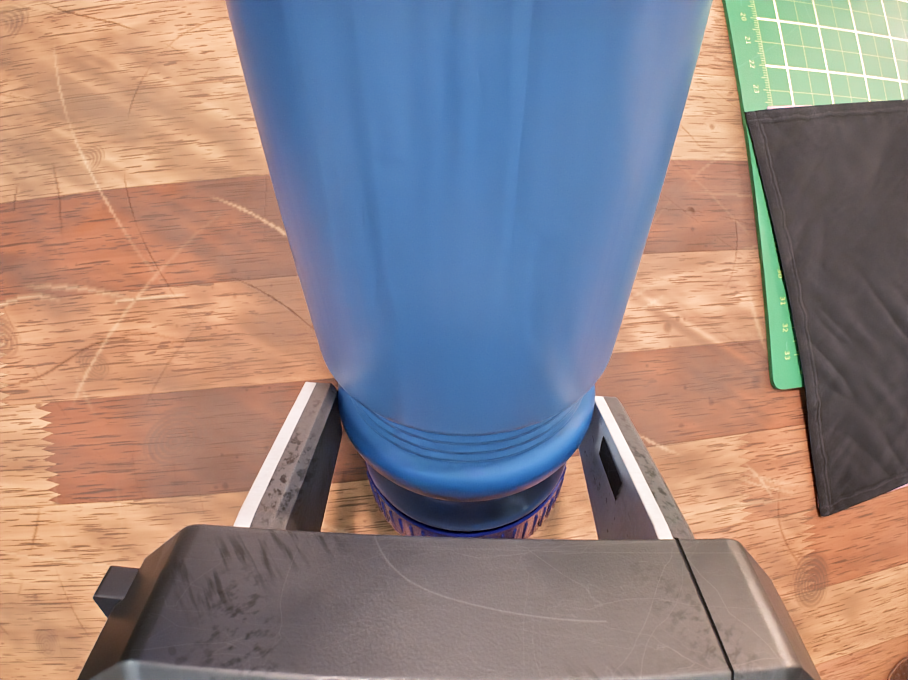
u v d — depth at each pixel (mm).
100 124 183
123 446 184
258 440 190
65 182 181
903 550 227
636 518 103
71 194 181
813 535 220
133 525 184
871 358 219
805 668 64
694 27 57
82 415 182
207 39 188
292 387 192
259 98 63
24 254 179
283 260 192
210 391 188
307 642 60
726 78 216
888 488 223
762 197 215
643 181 69
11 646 176
